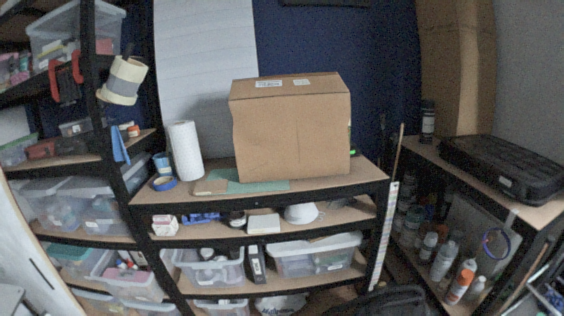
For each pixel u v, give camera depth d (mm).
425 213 1014
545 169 451
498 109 922
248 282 938
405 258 1037
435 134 1105
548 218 344
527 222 372
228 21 930
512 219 424
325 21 1037
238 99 713
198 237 762
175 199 718
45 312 259
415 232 1043
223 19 925
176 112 1008
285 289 890
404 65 1140
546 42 512
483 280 610
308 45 1072
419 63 1142
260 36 1038
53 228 765
